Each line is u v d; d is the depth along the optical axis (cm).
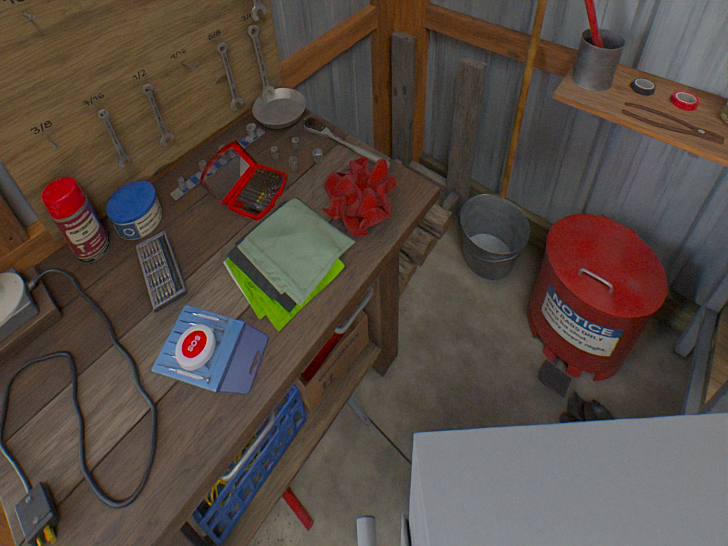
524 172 171.5
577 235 139.5
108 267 94.0
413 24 170.8
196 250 95.8
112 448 69.4
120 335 82.7
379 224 98.0
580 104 116.2
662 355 146.7
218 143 121.7
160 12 97.9
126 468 67.2
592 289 126.1
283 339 80.3
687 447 48.0
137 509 63.4
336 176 102.9
